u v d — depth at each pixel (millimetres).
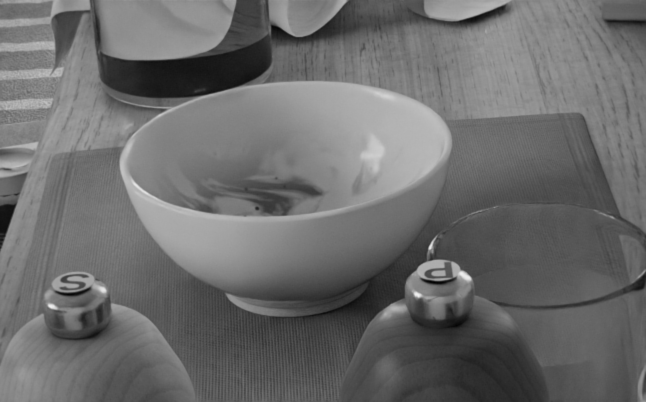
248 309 754
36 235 834
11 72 3062
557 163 866
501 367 429
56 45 1145
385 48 1025
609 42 1011
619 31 1026
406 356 428
